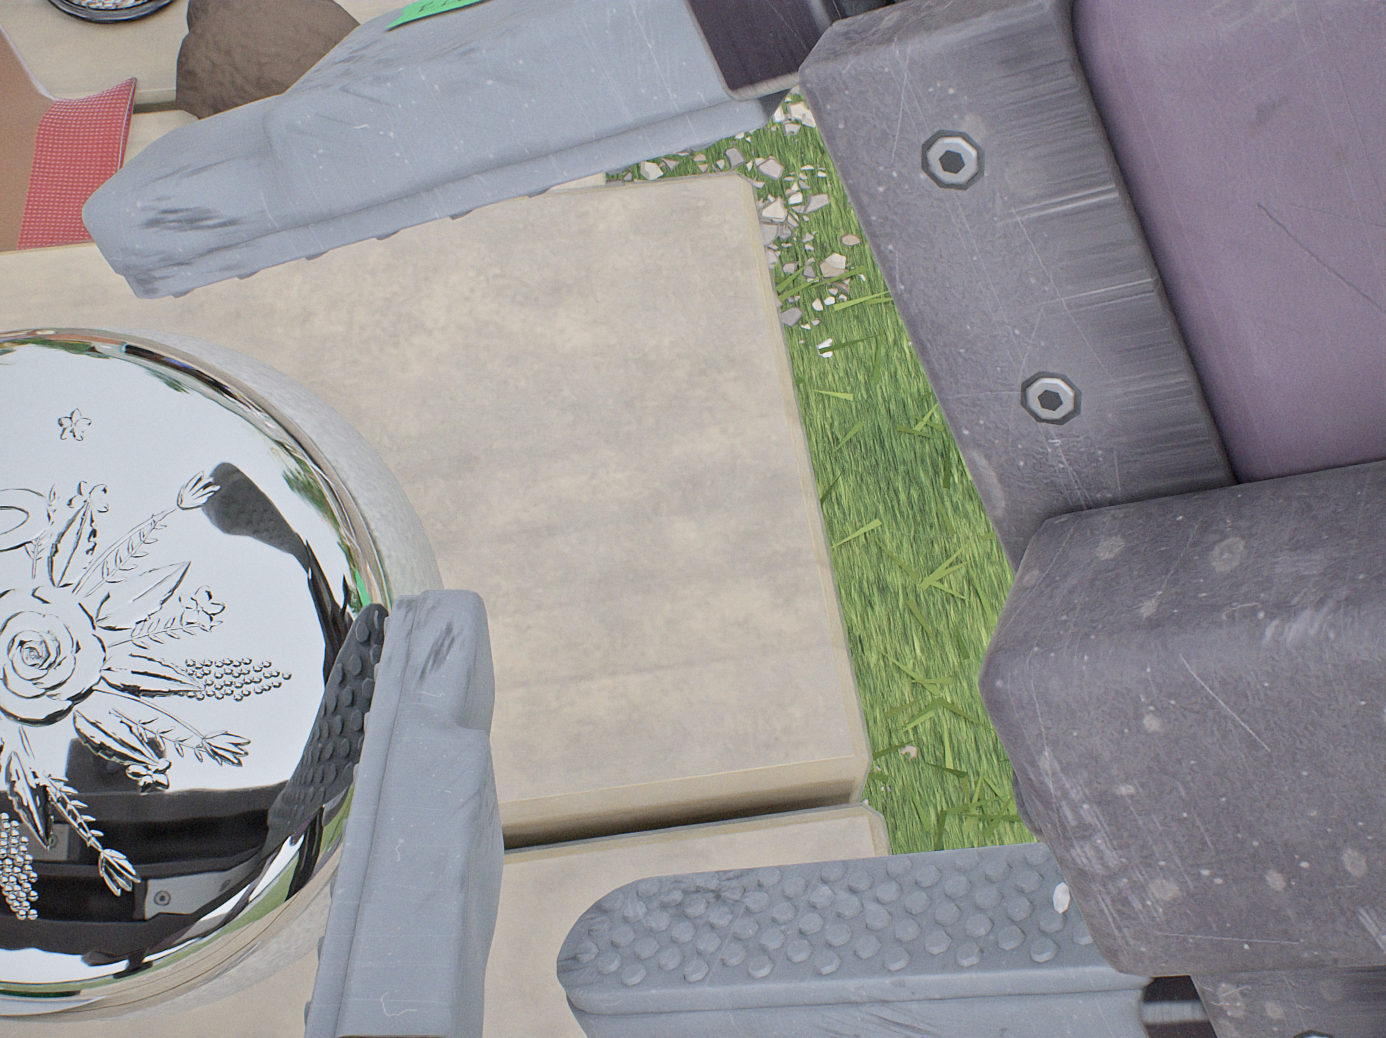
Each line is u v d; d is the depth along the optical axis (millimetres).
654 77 177
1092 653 154
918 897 241
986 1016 230
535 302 458
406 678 254
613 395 449
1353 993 193
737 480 441
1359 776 151
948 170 158
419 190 192
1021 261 161
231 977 280
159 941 262
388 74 187
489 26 185
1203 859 160
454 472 439
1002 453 172
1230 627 150
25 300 454
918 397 1322
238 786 260
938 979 231
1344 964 162
